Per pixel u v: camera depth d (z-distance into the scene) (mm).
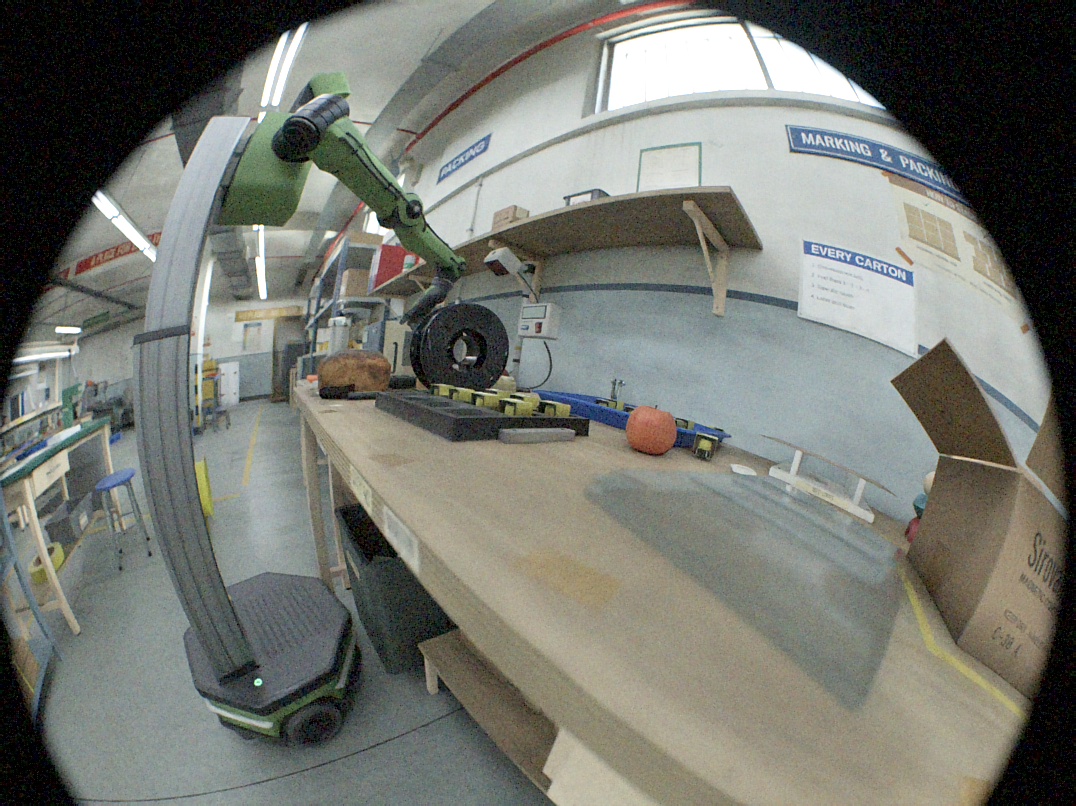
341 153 281
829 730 64
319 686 609
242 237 2360
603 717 85
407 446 287
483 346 659
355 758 645
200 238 215
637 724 77
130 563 885
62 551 416
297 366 4065
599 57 448
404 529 168
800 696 80
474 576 129
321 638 707
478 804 608
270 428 3646
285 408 5167
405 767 663
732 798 54
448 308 562
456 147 1267
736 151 415
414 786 620
